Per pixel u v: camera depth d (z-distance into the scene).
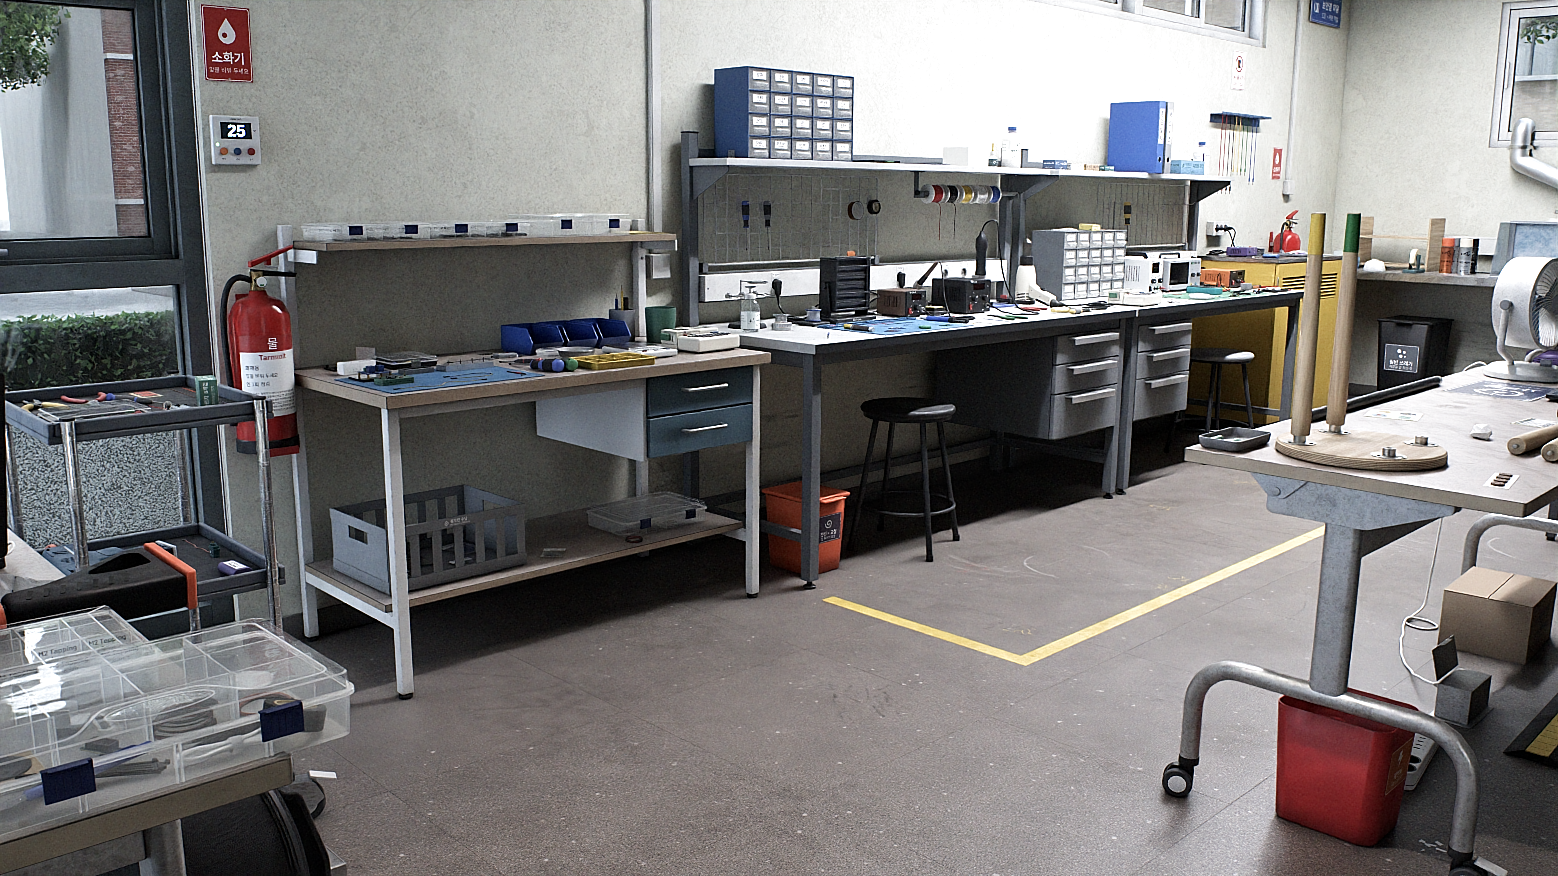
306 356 3.263
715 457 4.327
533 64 3.605
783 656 3.271
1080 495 5.048
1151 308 4.936
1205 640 3.397
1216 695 3.019
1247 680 2.369
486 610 3.613
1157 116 5.483
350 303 3.326
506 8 3.518
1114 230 5.422
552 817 2.412
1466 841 2.109
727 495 4.303
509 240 3.374
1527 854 2.268
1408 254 7.330
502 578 3.195
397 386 2.918
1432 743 2.653
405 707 2.923
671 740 2.761
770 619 3.555
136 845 1.199
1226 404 6.282
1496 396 3.018
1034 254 5.278
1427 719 2.138
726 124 4.012
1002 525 4.582
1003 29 5.090
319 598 3.386
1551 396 2.948
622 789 2.530
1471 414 2.768
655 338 3.802
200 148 2.950
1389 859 2.258
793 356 3.745
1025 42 5.205
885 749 2.722
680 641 3.375
